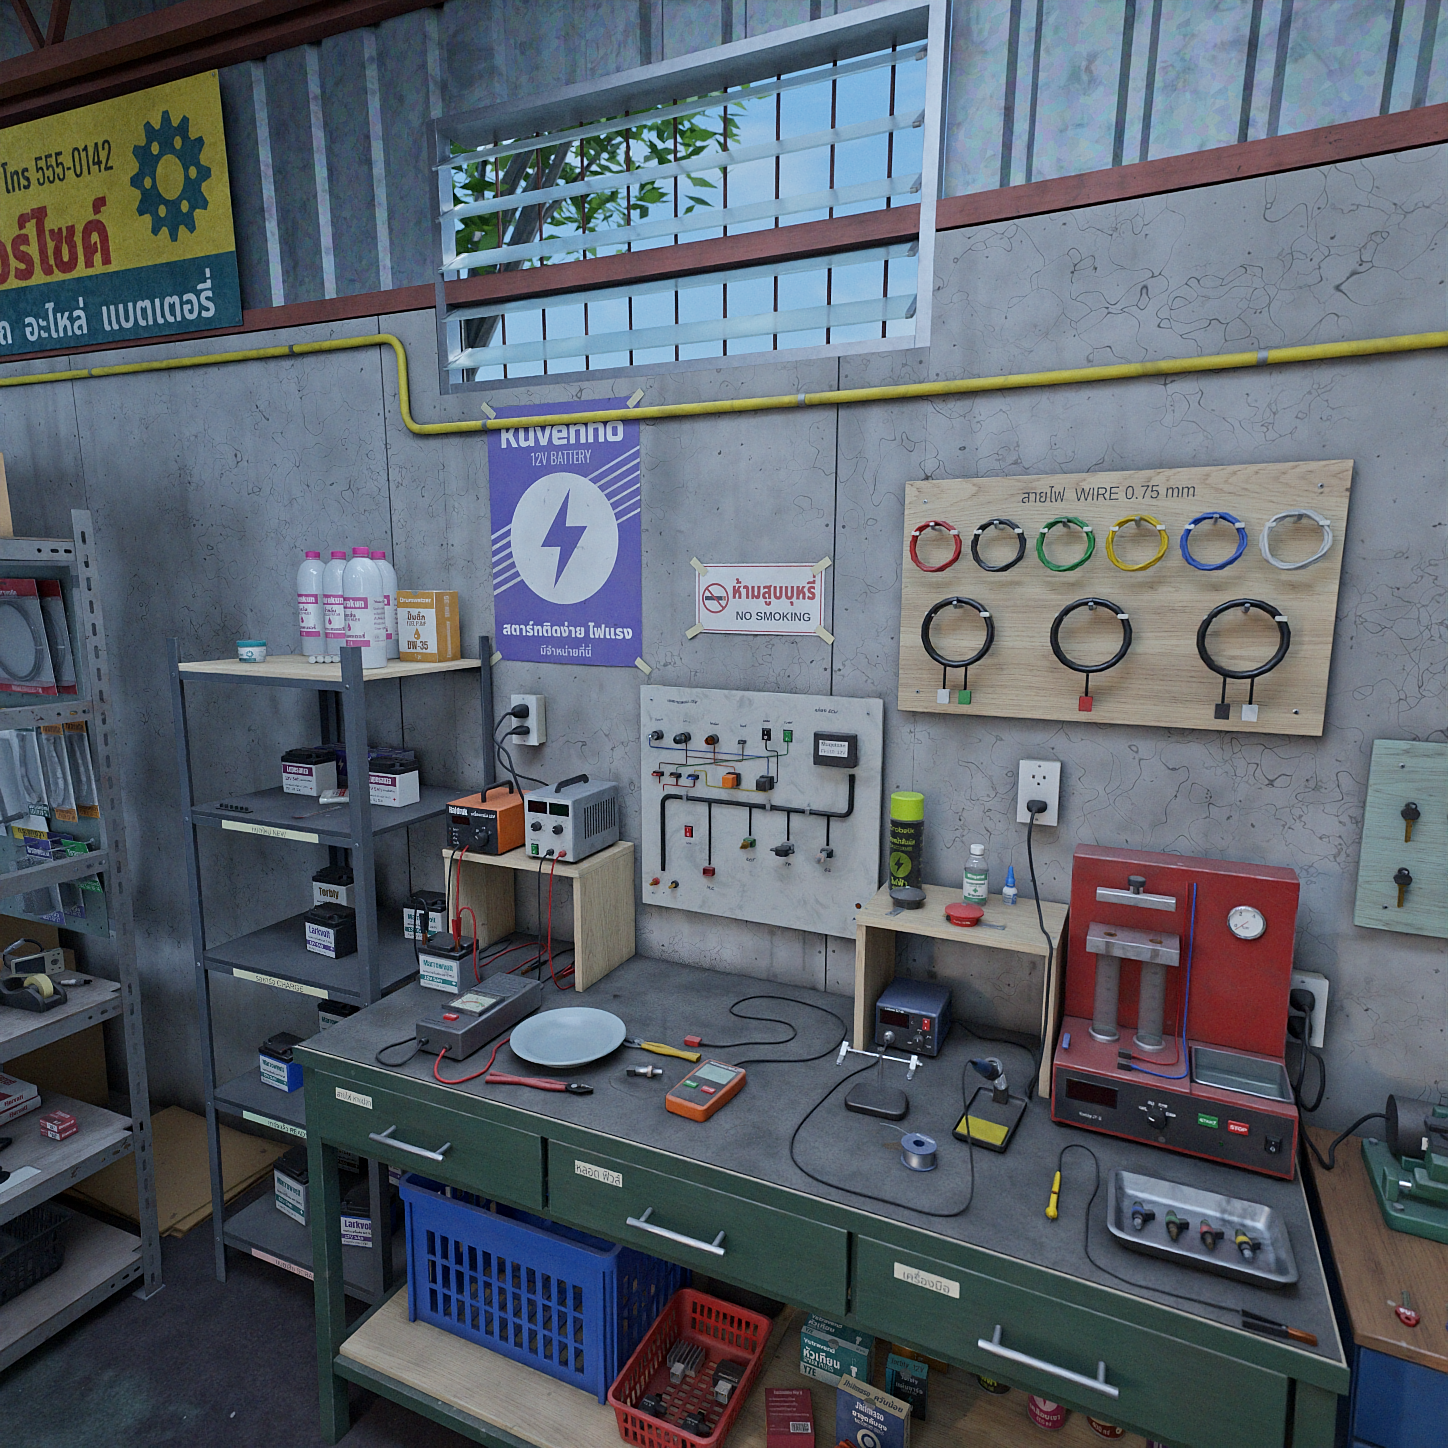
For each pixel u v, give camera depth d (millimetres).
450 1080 1692
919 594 1838
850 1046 1825
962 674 1824
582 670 2230
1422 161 1458
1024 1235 1314
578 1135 1560
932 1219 1343
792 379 1913
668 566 2093
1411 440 1507
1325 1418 1146
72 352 2832
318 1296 1922
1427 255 1470
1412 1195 1469
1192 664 1654
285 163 2457
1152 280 1623
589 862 2065
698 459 2026
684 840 2141
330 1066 1795
